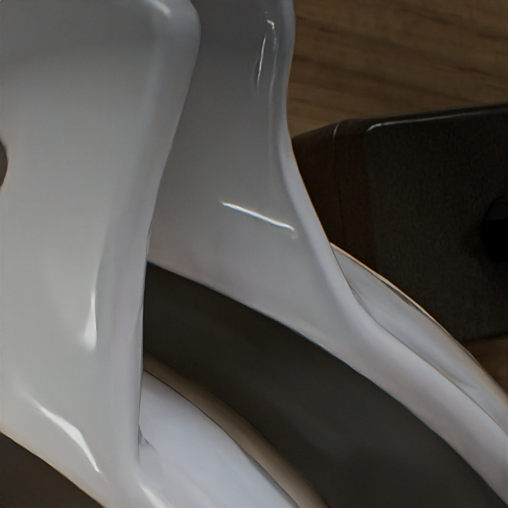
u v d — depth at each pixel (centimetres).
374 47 38.7
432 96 39.8
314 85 37.8
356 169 35.0
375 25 38.6
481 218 36.4
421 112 35.5
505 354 41.9
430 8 39.5
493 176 36.4
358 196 35.1
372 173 34.7
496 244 36.1
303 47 37.5
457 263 36.1
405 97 39.3
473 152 36.0
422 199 35.4
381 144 34.6
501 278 36.9
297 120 37.6
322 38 37.8
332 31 37.9
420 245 35.5
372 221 34.9
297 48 37.4
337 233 36.0
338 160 35.4
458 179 35.9
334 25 38.0
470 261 36.3
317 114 37.9
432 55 39.6
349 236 35.6
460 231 36.1
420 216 35.4
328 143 35.6
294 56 37.4
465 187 36.0
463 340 36.4
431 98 39.8
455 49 40.0
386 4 38.7
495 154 36.4
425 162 35.3
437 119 35.4
